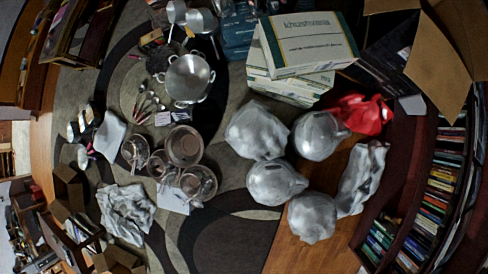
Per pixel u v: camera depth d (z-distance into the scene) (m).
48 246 1.517
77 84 1.305
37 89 1.299
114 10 1.085
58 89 1.364
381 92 0.836
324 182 1.109
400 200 0.935
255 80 0.808
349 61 0.503
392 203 0.957
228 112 1.144
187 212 1.222
